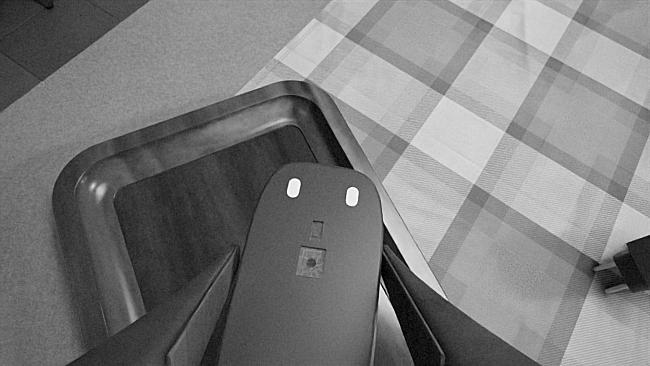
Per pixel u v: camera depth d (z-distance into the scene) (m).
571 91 0.428
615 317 0.331
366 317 0.148
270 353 0.140
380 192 0.319
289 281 0.153
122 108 0.376
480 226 0.355
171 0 0.437
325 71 0.413
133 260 0.302
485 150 0.388
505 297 0.331
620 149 0.402
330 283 0.154
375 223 0.167
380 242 0.163
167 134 0.325
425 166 0.376
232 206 0.326
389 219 0.310
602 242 0.358
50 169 0.346
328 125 0.343
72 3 1.423
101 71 0.391
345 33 0.436
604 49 0.458
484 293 0.331
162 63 0.401
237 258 0.168
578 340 0.321
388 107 0.400
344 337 0.144
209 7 0.437
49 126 0.363
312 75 0.409
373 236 0.164
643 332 0.328
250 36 0.425
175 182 0.330
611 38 0.466
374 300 0.151
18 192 0.335
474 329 0.102
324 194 0.172
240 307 0.148
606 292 0.337
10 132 0.357
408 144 0.384
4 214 0.327
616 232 0.363
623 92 0.433
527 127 0.404
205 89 0.393
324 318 0.147
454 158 0.382
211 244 0.312
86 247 0.285
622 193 0.381
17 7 1.395
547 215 0.365
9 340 0.290
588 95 0.428
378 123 0.391
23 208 0.330
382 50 0.430
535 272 0.342
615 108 0.423
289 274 0.155
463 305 0.325
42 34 1.356
